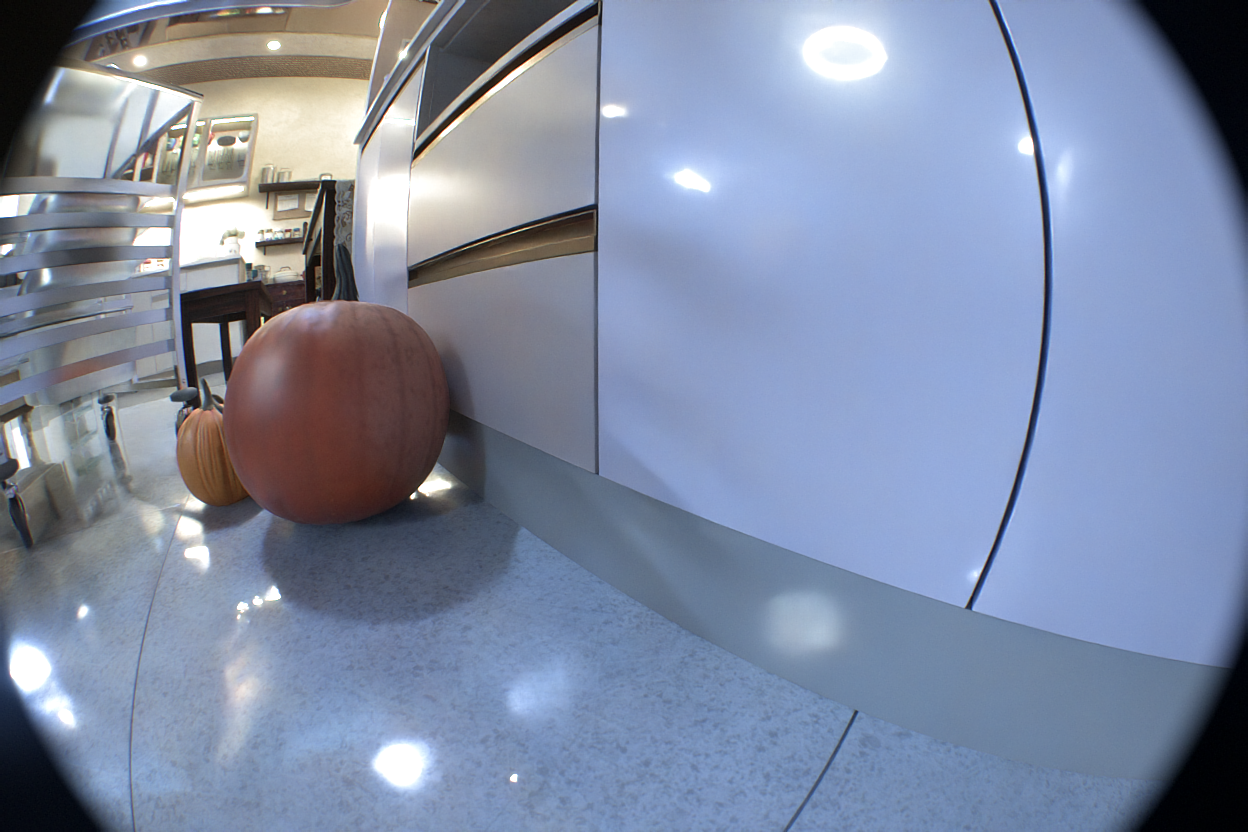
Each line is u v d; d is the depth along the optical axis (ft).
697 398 0.847
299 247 8.663
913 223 0.476
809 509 0.705
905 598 0.597
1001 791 0.306
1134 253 0.202
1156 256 0.168
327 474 1.094
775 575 0.807
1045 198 0.311
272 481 1.022
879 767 0.510
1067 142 0.235
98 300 1.605
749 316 0.726
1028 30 0.184
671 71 0.695
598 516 1.203
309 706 0.614
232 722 0.463
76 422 2.482
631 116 0.802
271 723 0.520
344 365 1.113
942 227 0.444
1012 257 0.373
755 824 0.457
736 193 0.683
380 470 1.239
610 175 0.887
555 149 1.003
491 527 1.556
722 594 0.920
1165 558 0.178
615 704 0.785
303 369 1.035
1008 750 0.377
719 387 0.804
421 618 1.014
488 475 1.699
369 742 0.579
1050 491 0.374
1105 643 0.253
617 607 1.132
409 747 0.597
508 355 1.347
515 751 0.640
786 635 0.803
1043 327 0.385
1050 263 0.334
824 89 0.500
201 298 2.927
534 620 1.063
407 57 1.774
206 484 1.261
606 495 1.157
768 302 0.693
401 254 2.076
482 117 1.253
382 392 1.205
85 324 0.879
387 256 2.311
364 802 0.430
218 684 0.543
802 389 0.680
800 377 0.678
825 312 0.621
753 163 0.641
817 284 0.620
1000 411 0.433
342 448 1.108
